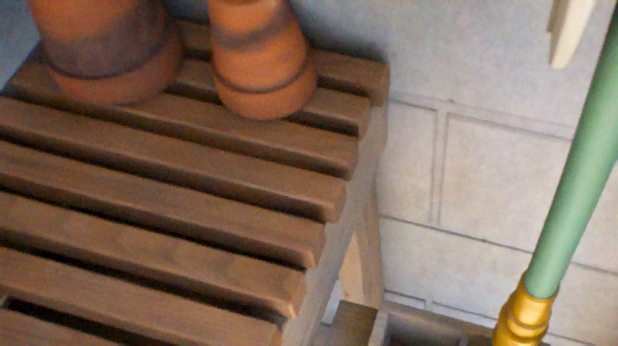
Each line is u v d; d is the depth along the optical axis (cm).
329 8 54.7
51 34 46.4
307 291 48.3
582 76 53.0
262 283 43.4
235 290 43.3
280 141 49.6
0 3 57.5
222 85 48.8
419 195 74.5
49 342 41.2
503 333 36.2
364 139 55.0
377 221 78.5
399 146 67.8
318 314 53.2
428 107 62.0
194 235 47.7
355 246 70.8
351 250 71.8
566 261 29.1
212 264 44.1
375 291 88.9
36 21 46.6
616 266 75.2
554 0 22.5
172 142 49.5
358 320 57.9
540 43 51.5
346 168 49.3
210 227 45.8
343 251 56.9
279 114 50.4
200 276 43.6
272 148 49.9
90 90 49.3
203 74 53.2
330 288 55.3
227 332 41.6
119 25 46.8
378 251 84.0
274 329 41.8
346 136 49.9
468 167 67.5
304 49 49.6
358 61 54.0
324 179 47.8
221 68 48.3
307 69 49.6
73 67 48.2
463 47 54.1
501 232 76.0
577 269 78.3
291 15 46.9
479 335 50.6
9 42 55.0
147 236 45.2
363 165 56.9
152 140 49.6
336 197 47.0
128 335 58.5
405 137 66.3
